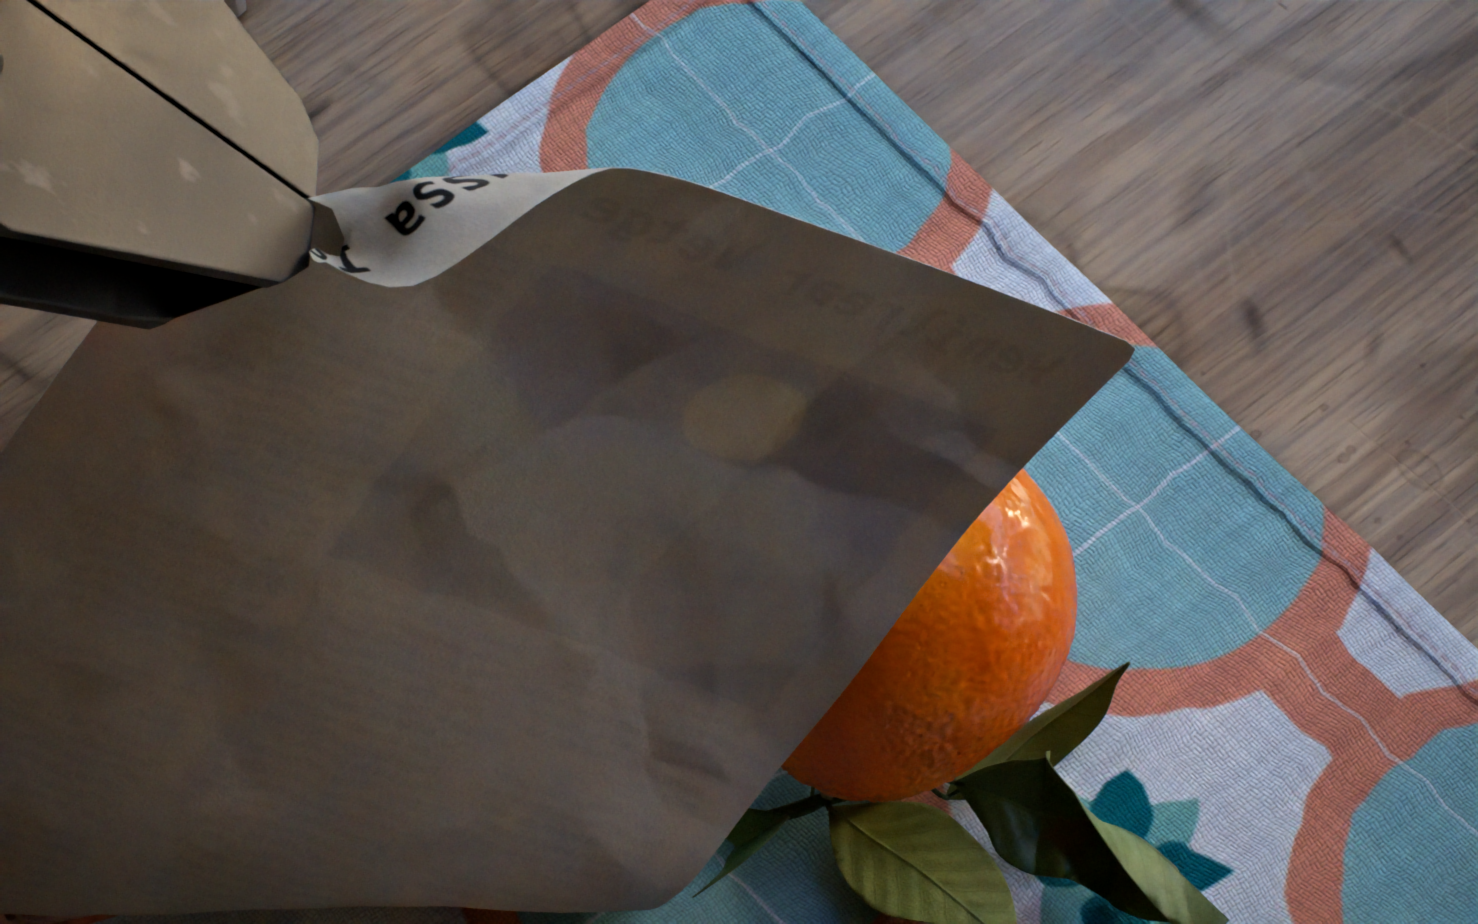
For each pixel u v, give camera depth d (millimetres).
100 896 723
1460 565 789
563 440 673
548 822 724
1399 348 813
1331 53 848
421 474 672
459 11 856
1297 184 832
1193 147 837
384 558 683
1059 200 831
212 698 695
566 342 656
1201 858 757
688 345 661
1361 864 756
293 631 689
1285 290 820
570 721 713
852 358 669
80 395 647
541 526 686
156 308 616
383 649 695
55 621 680
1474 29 850
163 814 709
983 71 847
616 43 849
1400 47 848
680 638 708
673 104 842
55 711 692
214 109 602
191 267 590
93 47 584
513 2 857
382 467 669
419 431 665
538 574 693
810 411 677
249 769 706
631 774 723
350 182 835
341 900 731
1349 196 830
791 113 840
